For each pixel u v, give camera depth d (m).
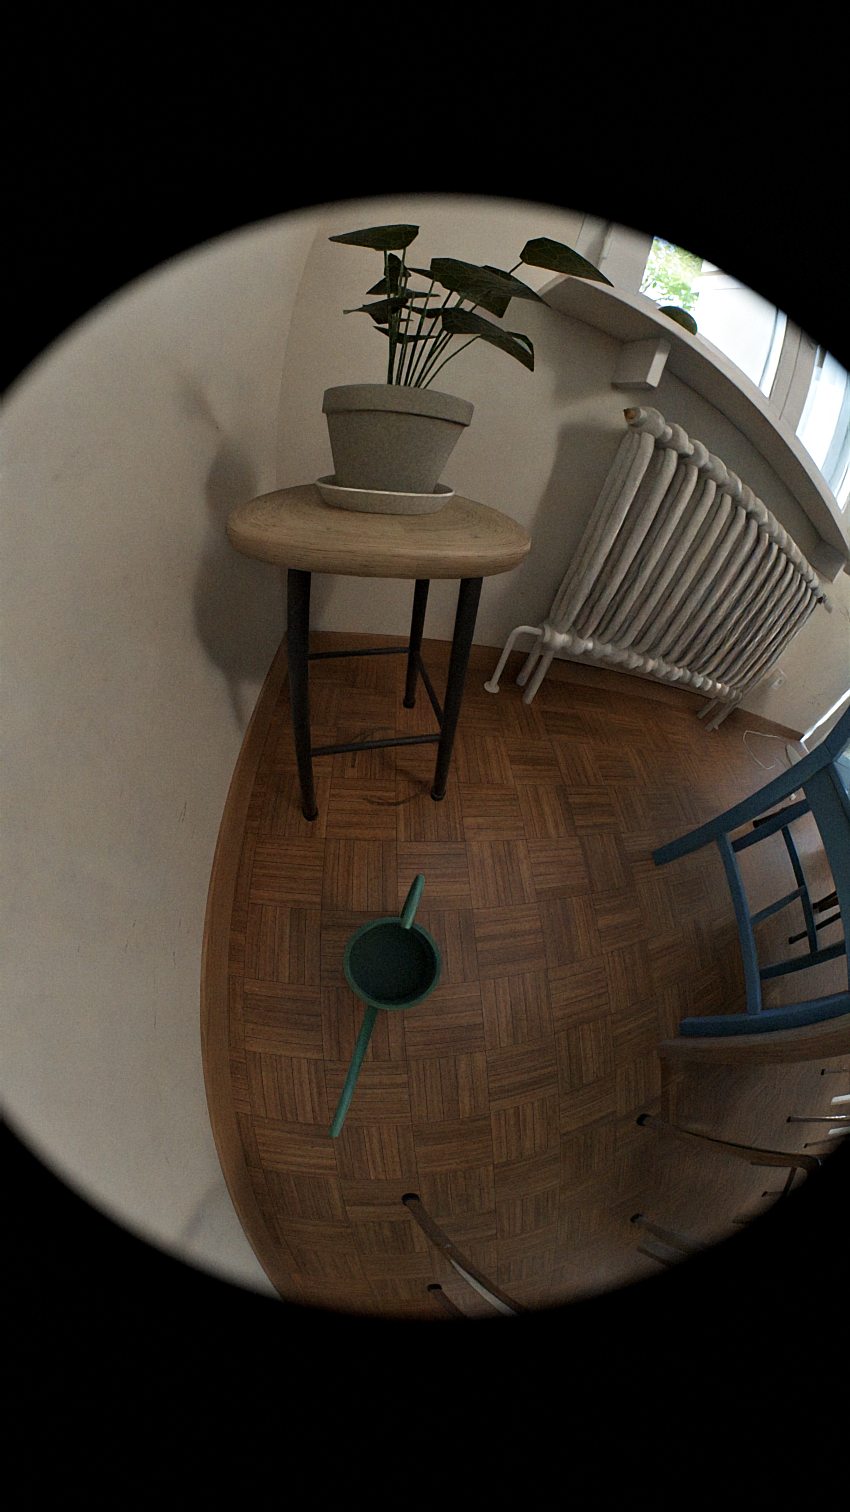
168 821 0.282
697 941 0.496
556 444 0.385
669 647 0.683
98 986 0.119
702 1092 0.269
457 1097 0.307
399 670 0.785
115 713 0.190
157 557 0.200
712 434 0.266
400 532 0.207
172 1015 0.207
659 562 0.499
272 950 0.397
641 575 0.501
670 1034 0.372
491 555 0.215
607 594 0.544
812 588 0.401
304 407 0.304
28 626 0.078
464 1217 0.138
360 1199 0.154
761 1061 0.146
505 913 0.498
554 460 0.413
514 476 0.448
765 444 0.192
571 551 0.577
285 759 0.588
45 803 0.110
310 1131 0.232
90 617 0.137
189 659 0.308
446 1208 0.154
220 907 0.376
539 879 0.542
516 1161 0.227
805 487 0.199
